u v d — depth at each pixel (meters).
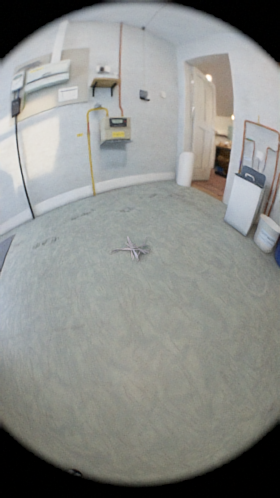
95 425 0.135
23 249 0.712
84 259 0.661
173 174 1.918
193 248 0.721
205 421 0.121
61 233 0.850
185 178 1.646
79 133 0.976
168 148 1.631
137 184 1.679
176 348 0.347
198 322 0.407
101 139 1.086
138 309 0.466
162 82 0.965
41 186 1.022
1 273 0.514
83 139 1.037
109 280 0.566
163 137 1.493
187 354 0.325
